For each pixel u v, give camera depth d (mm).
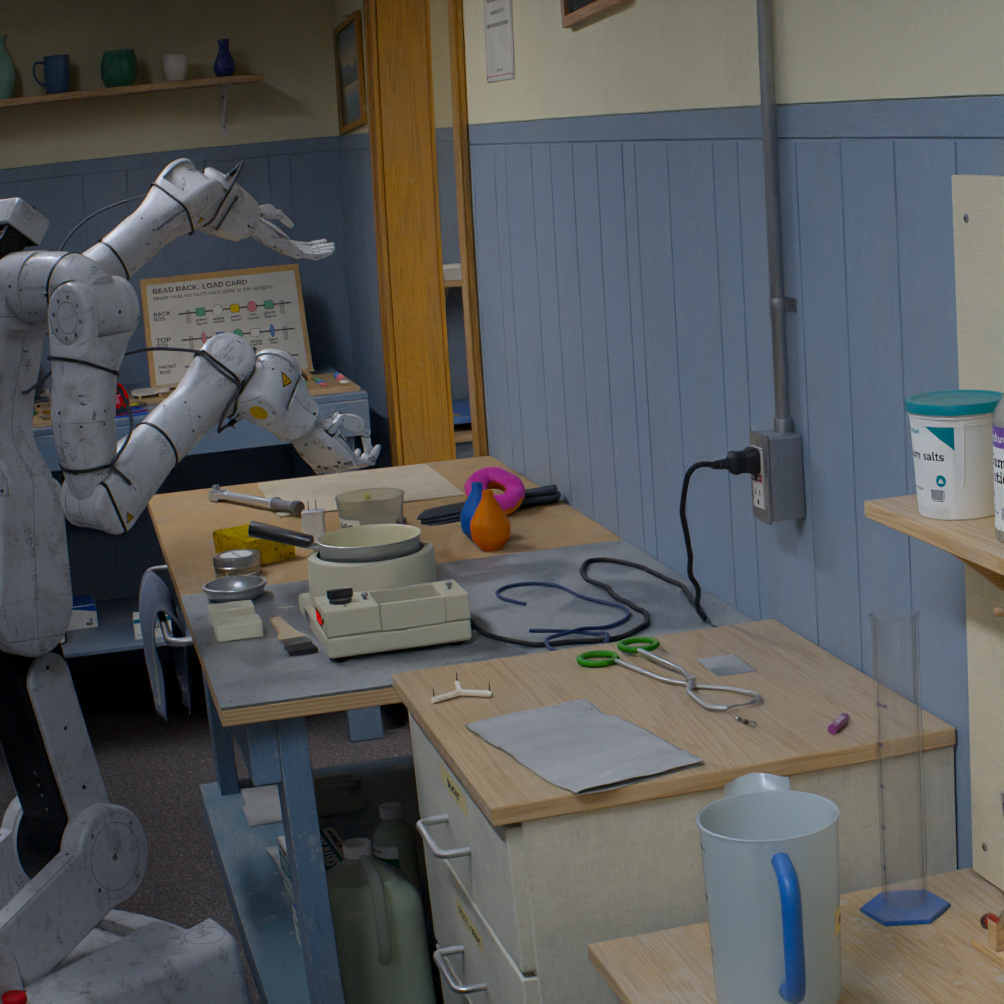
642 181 2763
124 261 2975
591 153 2986
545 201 3269
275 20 5169
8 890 2734
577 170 3068
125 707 5218
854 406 2152
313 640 2502
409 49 4641
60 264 2491
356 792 3625
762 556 2476
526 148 3354
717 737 1997
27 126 4926
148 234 3000
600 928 1878
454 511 3241
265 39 5166
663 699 2134
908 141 1951
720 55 2417
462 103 3747
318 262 5331
